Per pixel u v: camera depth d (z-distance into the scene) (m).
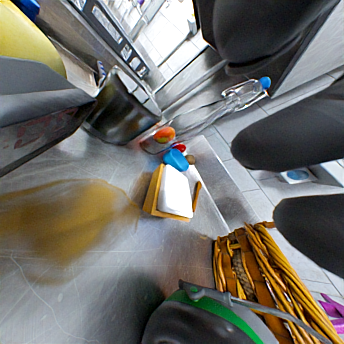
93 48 0.421
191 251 0.180
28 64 0.054
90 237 0.087
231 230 0.413
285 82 0.290
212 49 0.496
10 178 0.071
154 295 0.102
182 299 0.089
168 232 0.161
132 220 0.125
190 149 0.537
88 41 0.400
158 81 0.703
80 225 0.086
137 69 0.610
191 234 0.207
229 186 0.429
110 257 0.091
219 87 0.464
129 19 1.021
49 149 0.097
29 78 0.051
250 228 0.229
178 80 0.589
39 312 0.056
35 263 0.062
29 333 0.052
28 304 0.055
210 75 0.455
